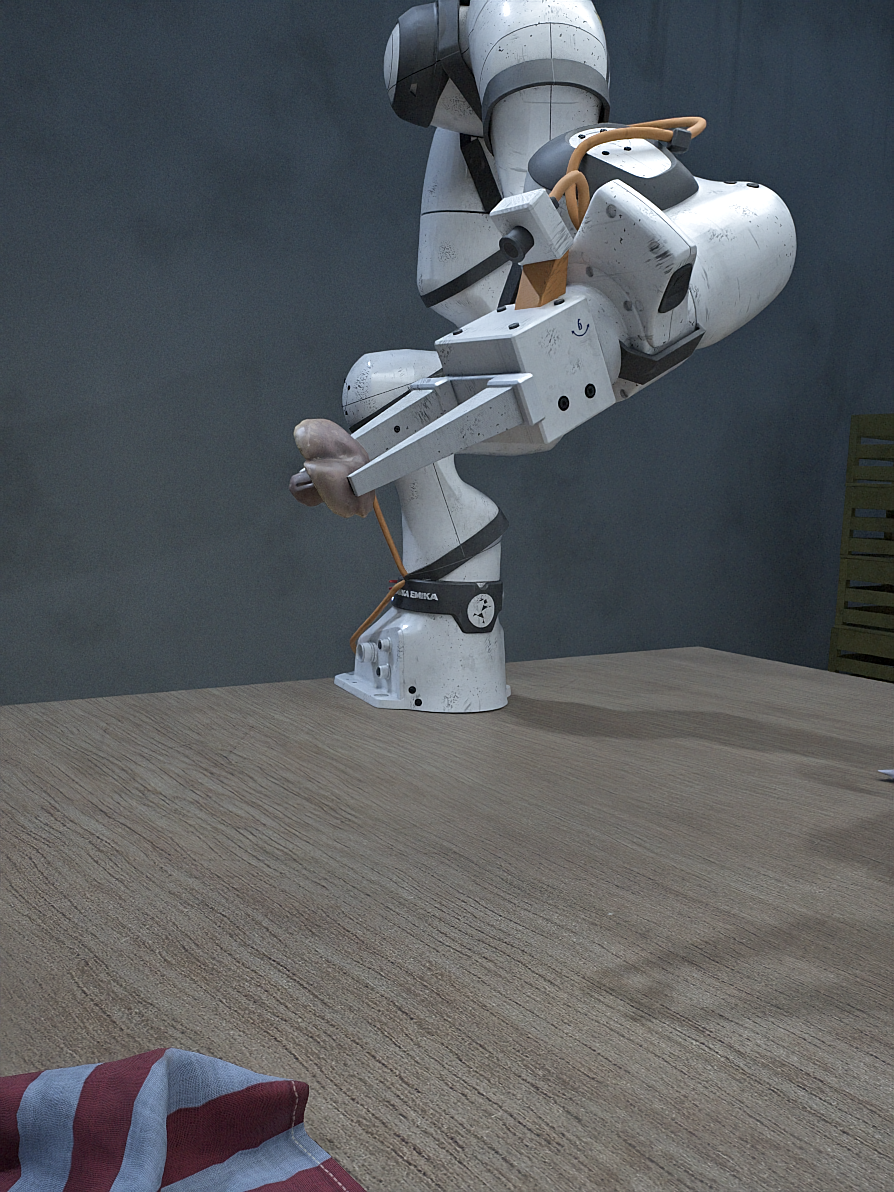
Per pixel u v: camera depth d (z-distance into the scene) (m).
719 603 4.359
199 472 2.973
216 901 0.590
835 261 4.546
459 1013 0.477
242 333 3.000
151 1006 0.470
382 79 3.167
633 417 3.945
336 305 3.165
